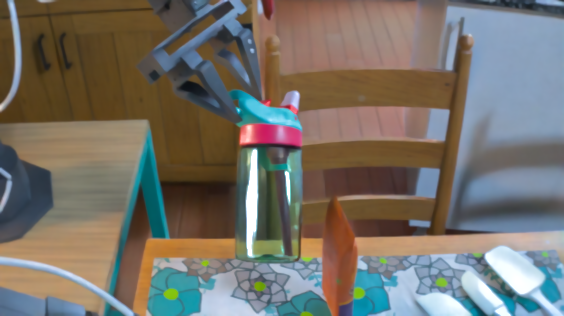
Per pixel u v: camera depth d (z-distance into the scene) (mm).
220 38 643
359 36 2970
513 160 1526
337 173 2145
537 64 1339
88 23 1620
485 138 1496
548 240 846
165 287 794
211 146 1909
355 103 1020
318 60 2780
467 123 1477
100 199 957
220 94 598
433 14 1503
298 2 3299
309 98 1003
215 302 774
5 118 1835
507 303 758
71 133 1101
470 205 1647
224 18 632
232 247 852
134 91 1776
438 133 1510
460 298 769
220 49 652
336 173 2145
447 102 1007
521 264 793
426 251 839
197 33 1654
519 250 833
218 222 1960
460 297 770
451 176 1072
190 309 765
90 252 866
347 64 2750
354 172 2148
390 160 1081
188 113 1828
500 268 789
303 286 794
